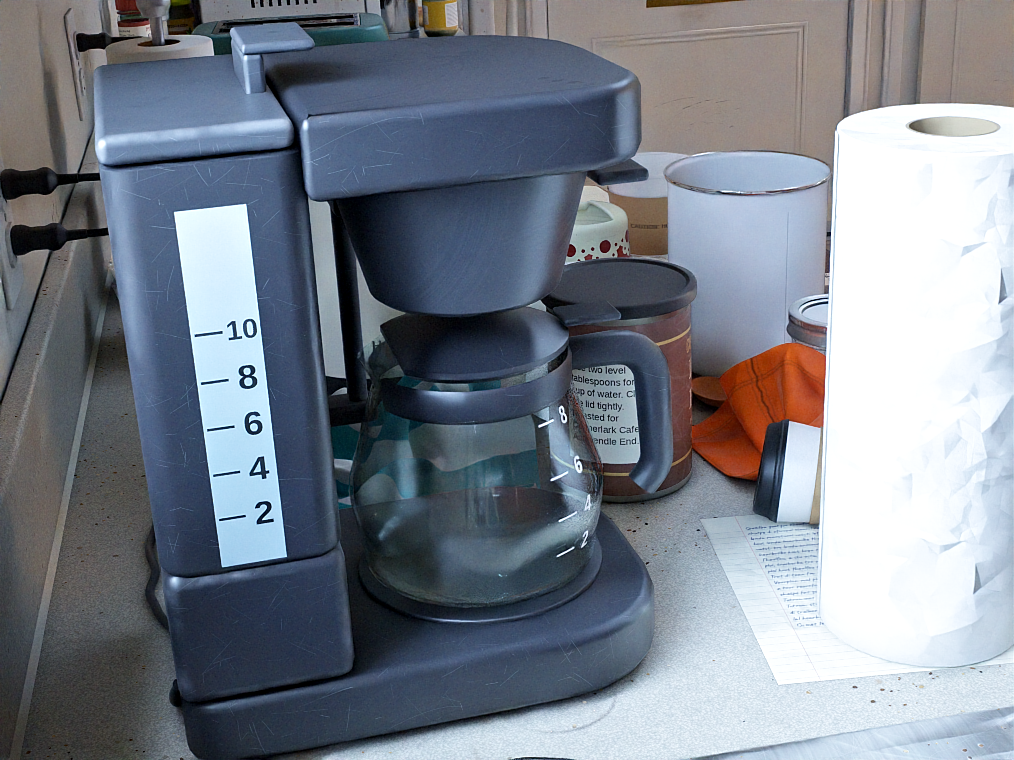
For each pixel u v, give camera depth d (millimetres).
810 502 894
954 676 763
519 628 747
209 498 656
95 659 818
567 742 726
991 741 707
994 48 4466
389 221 685
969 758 696
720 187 1200
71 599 881
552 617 755
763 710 743
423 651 731
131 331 625
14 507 822
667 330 928
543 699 745
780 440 898
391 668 719
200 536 662
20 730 754
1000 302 693
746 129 4375
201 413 640
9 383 948
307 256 633
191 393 636
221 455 650
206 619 678
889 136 703
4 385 951
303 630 693
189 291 620
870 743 708
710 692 760
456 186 665
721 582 864
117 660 816
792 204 1085
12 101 1125
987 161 666
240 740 706
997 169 668
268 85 718
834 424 765
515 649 731
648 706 751
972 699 744
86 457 1073
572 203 710
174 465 646
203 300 622
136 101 657
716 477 994
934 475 728
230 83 689
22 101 1178
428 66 707
